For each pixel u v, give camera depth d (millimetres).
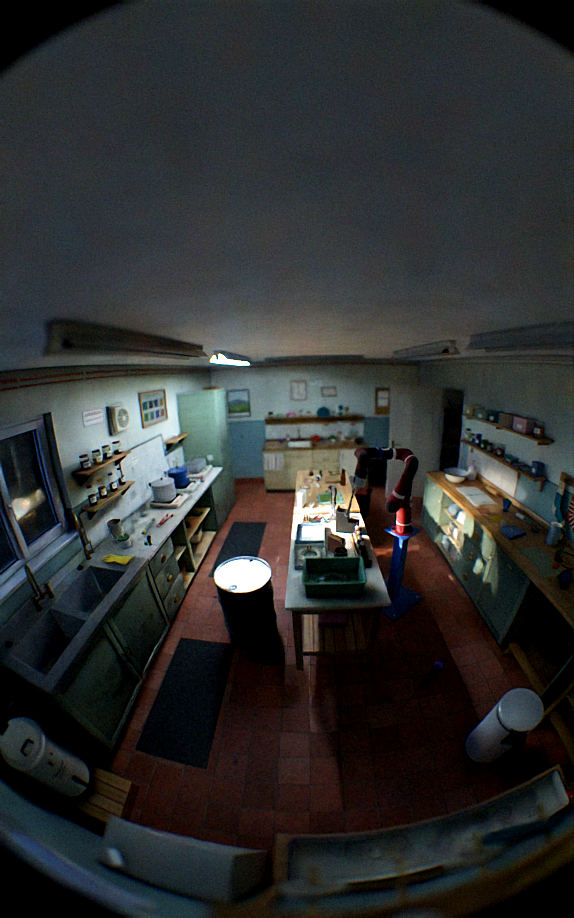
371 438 5810
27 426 1512
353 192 306
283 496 5433
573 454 1752
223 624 2469
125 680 1442
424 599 2646
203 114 136
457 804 689
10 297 385
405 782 958
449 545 3166
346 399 5602
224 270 618
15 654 913
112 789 692
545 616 1699
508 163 162
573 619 1068
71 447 1933
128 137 137
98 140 122
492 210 279
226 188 283
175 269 559
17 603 1159
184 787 925
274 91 117
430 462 4893
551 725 942
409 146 188
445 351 2070
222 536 4081
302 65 84
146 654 1797
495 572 2063
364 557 2153
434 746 1170
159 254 460
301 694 1747
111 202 244
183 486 3402
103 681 1223
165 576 2347
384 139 183
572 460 1766
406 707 1533
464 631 2135
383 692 1699
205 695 1691
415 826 461
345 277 719
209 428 4160
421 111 127
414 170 234
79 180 171
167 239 405
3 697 717
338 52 67
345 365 5415
